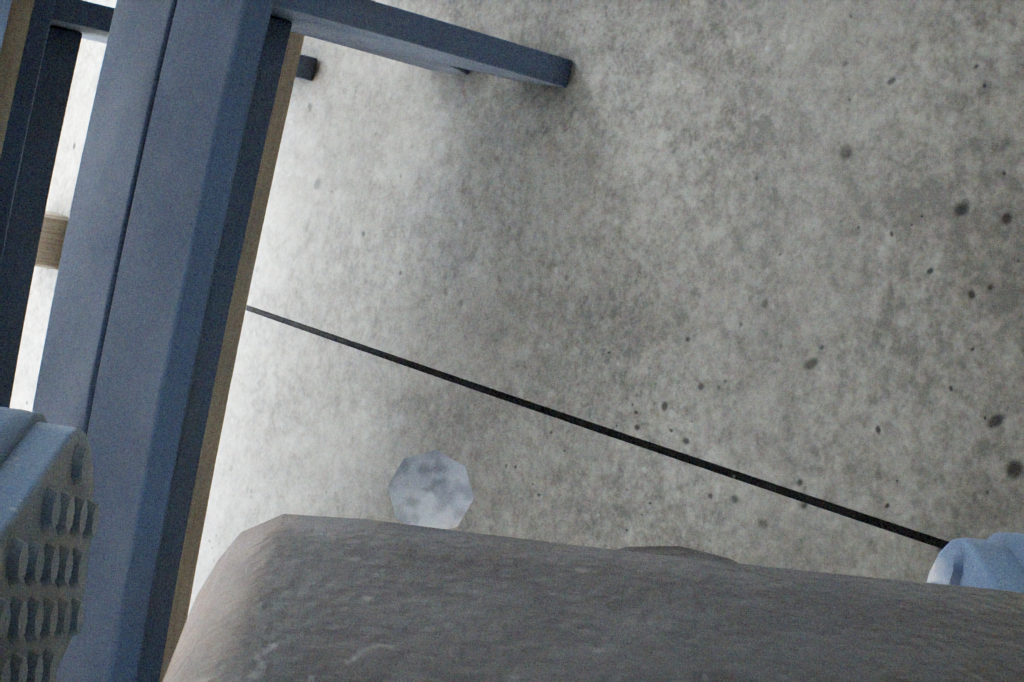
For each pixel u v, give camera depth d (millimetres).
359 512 1980
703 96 1645
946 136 1425
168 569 1707
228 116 1503
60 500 106
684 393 1621
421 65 1925
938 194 1425
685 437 1614
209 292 1673
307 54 2175
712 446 1587
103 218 1639
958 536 1371
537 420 1771
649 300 1670
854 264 1486
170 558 1706
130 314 1573
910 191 1448
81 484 116
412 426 1924
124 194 1611
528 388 1786
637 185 1700
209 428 1983
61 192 2675
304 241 2128
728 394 1580
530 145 1828
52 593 109
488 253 1859
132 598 1539
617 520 1668
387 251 1996
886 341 1451
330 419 2043
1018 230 1360
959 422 1384
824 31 1539
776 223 1559
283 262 2158
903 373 1433
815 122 1536
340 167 2088
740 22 1619
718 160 1622
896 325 1445
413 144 1982
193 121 1526
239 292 1974
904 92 1463
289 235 2155
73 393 1646
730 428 1573
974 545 115
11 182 1881
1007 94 1381
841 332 1489
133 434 1544
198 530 2000
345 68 2106
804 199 1537
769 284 1558
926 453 1406
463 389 1865
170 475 1542
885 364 1449
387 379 1968
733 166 1606
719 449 1580
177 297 1511
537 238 1802
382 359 1979
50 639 110
